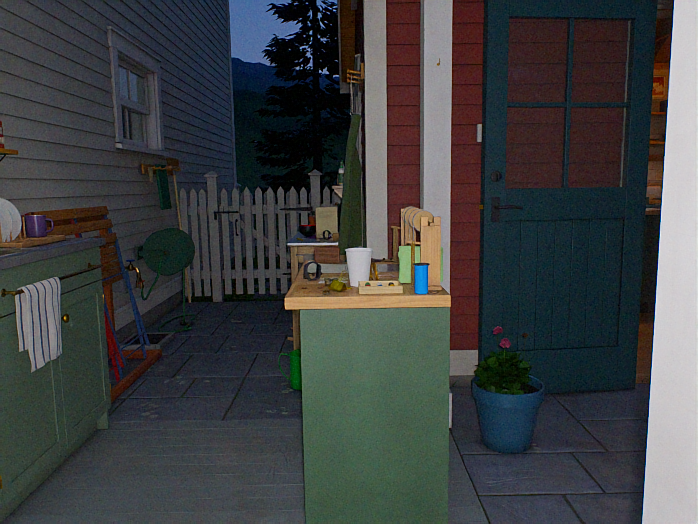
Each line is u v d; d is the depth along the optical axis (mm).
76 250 2214
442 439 1640
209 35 6724
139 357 3640
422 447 1643
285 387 3080
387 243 2945
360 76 2999
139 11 4424
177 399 2928
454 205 2941
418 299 1582
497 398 2224
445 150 2371
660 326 592
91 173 3550
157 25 4849
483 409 2298
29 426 1929
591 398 2858
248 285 5387
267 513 1893
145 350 3605
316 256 2265
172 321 4649
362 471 1652
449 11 2294
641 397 2861
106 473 2177
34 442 1958
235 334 4208
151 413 2751
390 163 2901
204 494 2017
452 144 2890
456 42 2820
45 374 2036
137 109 4500
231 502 1963
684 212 547
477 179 2917
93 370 2418
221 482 2097
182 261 4287
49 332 1934
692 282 536
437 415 1630
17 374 1864
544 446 2346
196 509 1924
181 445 2403
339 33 6083
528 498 1960
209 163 6614
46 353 1911
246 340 4037
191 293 5394
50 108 3076
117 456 2313
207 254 5343
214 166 6892
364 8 2782
